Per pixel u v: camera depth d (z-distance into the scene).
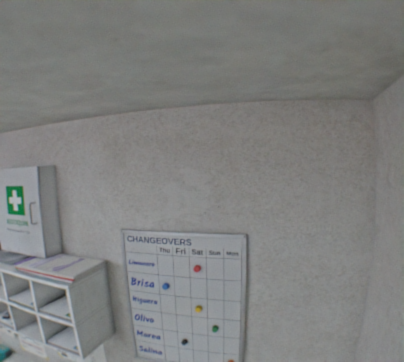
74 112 0.992
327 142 0.899
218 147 1.001
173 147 1.045
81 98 0.791
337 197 0.900
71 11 0.306
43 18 0.308
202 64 0.567
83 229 1.179
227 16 0.356
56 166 1.200
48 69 0.510
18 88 0.601
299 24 0.368
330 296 0.921
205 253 1.026
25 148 1.253
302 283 0.948
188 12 0.343
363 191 0.874
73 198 1.183
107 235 1.147
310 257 0.936
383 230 0.767
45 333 1.009
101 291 1.108
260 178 0.969
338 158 0.892
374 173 0.859
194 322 1.057
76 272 0.978
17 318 1.077
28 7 0.272
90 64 0.518
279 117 0.937
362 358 0.781
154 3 0.314
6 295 1.045
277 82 0.704
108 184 1.129
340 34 0.385
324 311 0.929
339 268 0.909
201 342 1.055
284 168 0.944
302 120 0.917
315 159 0.914
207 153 1.013
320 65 0.549
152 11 0.335
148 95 0.825
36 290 1.002
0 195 1.178
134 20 0.356
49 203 1.160
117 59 0.507
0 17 0.275
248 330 1.011
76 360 1.272
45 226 1.131
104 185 1.135
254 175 0.973
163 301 1.086
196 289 1.045
